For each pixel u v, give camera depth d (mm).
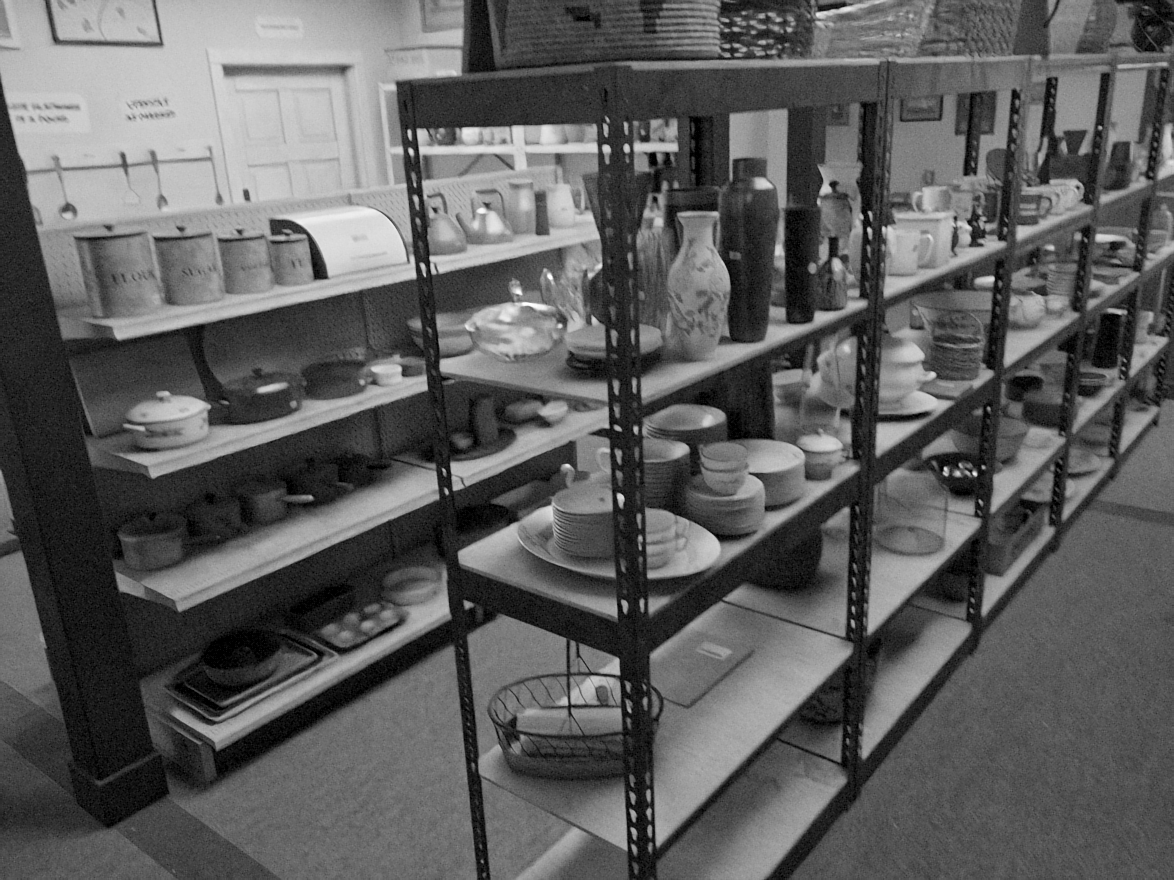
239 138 5463
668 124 5007
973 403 2858
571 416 4045
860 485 2309
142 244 2546
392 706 3151
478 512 3854
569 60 1510
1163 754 2763
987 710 2984
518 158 5317
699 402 2566
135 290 2544
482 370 1775
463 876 2445
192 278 2664
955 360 2996
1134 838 2468
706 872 2281
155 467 2561
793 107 1777
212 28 5162
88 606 2540
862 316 2162
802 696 2273
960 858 2426
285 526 3105
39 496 2401
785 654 2444
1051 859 2413
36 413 2364
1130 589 3641
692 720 2205
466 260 3324
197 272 2667
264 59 5395
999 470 3307
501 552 1946
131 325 2483
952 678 3150
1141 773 2692
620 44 1488
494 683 3246
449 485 1860
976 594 3202
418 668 3357
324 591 3448
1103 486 4555
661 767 2057
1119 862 2396
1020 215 3142
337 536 3056
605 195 1447
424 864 2490
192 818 2702
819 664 2395
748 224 1781
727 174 4487
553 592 1776
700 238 1696
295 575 3462
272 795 2773
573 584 1801
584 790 2001
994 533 3892
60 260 2691
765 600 2708
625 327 1495
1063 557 3904
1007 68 2596
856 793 2633
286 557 2923
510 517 4090
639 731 1724
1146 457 4870
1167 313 5129
